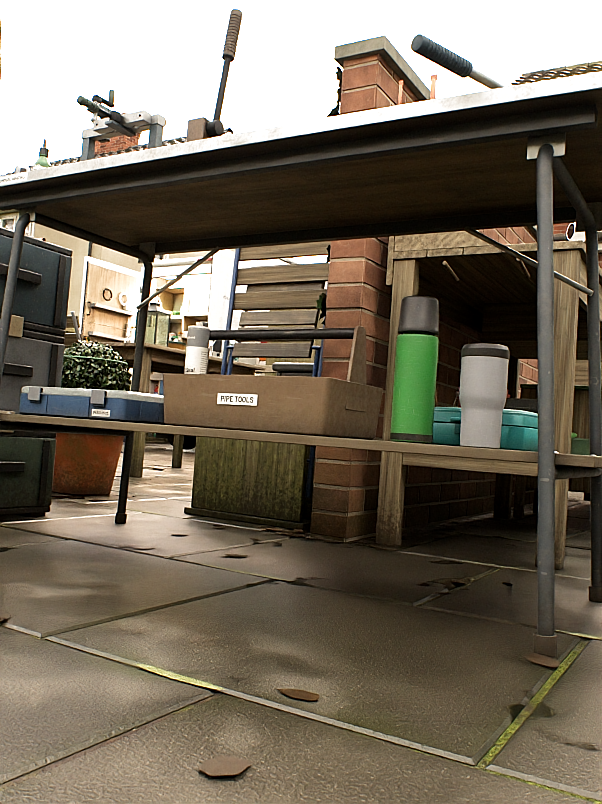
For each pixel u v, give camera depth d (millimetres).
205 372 1607
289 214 1830
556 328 1944
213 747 692
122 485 2186
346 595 1412
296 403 1402
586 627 1282
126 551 1716
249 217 1880
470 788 644
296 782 634
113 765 639
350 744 722
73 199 1700
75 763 637
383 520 2151
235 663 948
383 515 2152
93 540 1837
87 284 8199
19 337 2090
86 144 1787
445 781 655
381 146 1288
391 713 812
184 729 729
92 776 616
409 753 710
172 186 1677
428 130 1246
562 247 1944
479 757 716
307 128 1312
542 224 1145
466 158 1388
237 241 2029
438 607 1363
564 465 1123
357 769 668
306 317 2521
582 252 1958
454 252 2094
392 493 2143
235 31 1521
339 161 1351
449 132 1226
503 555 2093
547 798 634
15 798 569
